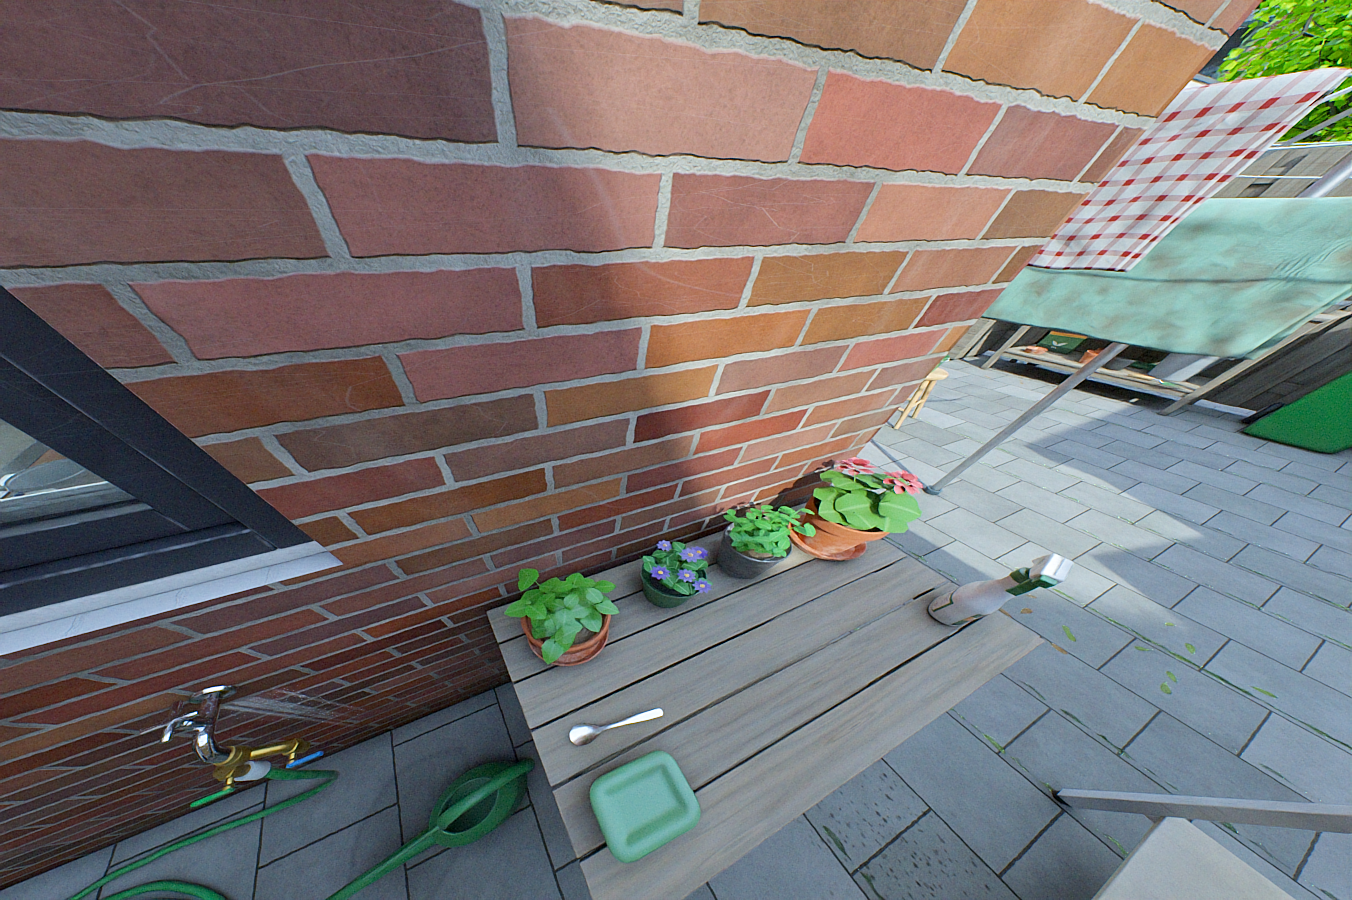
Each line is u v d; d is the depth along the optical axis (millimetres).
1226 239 799
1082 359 3031
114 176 165
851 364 526
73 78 144
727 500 729
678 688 549
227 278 205
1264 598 1447
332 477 330
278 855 849
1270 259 767
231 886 810
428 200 213
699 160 252
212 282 203
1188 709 1120
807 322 421
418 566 487
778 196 293
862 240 361
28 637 350
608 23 188
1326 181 910
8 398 240
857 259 377
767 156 267
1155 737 1059
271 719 674
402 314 252
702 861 404
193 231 187
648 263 293
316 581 430
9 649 340
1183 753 1029
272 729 711
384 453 332
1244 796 954
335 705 743
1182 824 762
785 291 372
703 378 424
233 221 189
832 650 598
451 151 201
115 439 281
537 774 975
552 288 279
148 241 183
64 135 153
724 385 449
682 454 532
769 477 723
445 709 1098
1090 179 424
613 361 354
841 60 240
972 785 966
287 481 315
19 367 219
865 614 652
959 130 311
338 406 283
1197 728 1079
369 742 1029
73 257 178
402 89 178
